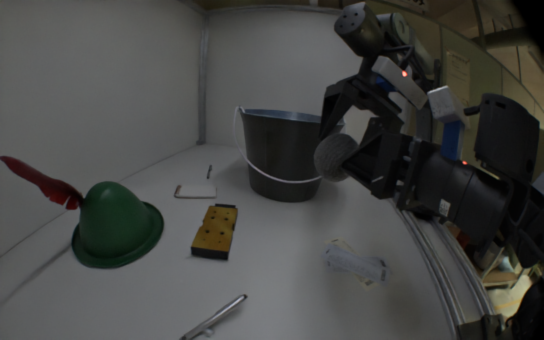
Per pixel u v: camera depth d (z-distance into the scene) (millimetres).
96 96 461
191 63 875
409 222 433
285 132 450
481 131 78
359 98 261
